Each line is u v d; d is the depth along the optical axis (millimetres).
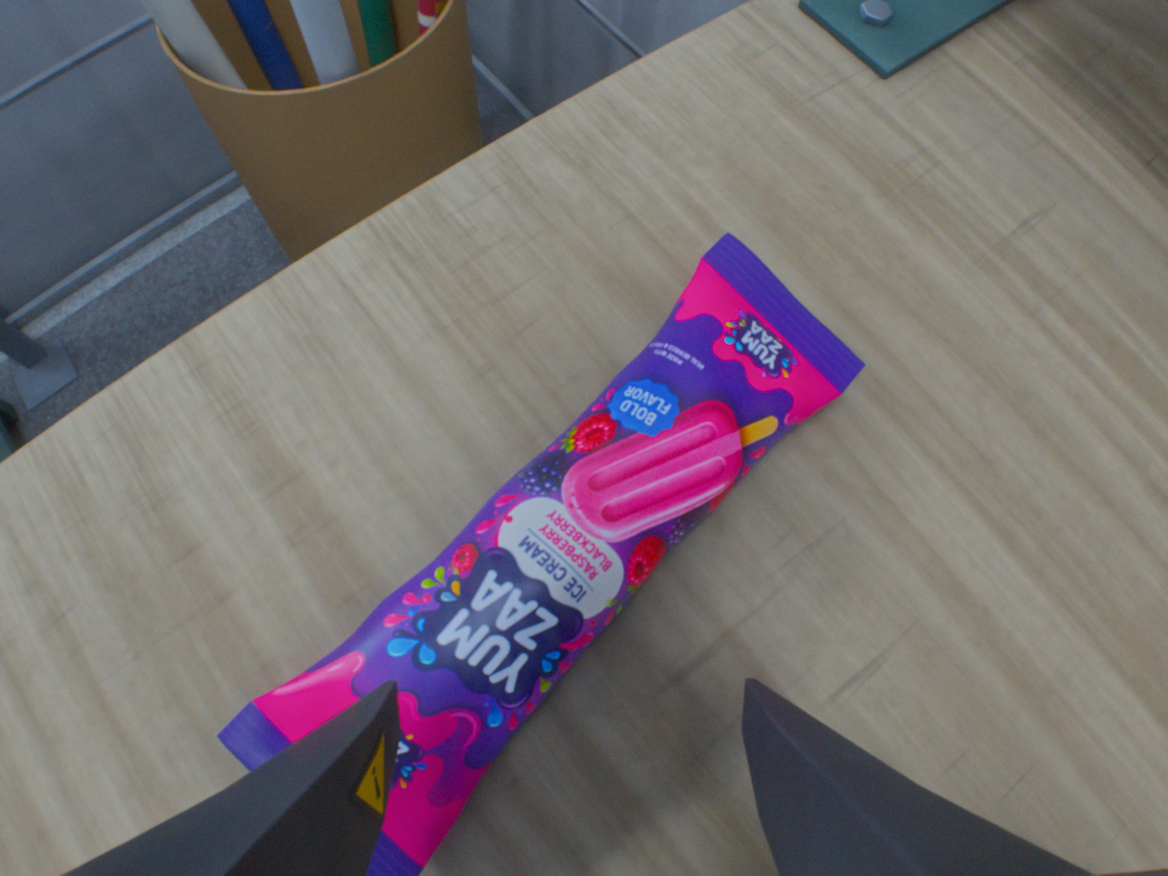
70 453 214
